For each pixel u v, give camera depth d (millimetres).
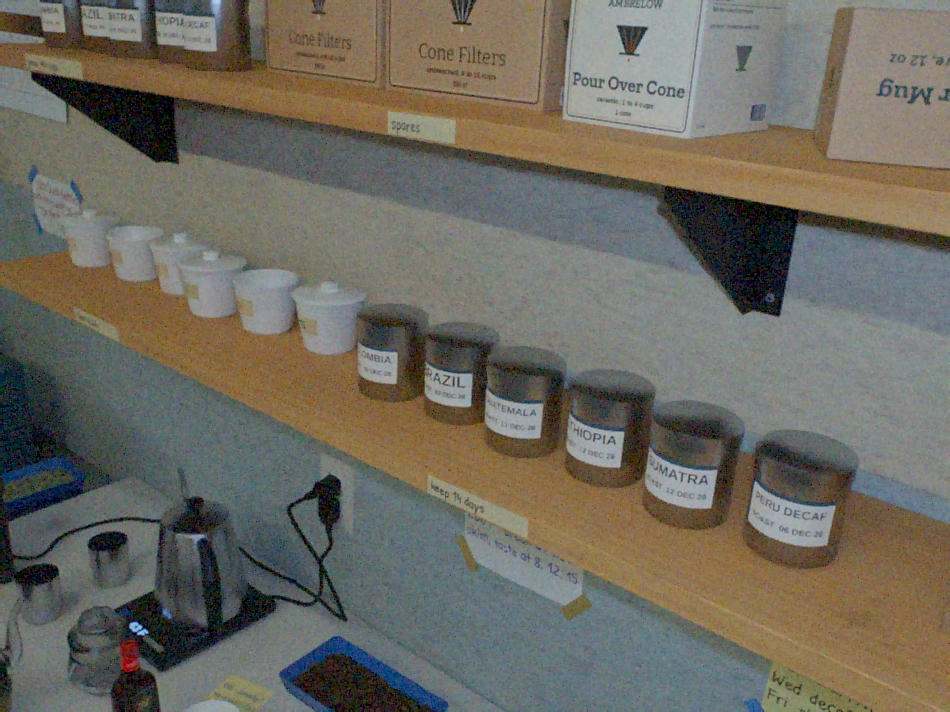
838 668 631
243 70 1075
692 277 921
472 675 1302
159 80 1016
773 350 884
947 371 786
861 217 566
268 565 1560
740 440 764
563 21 815
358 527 1390
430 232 1140
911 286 787
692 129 696
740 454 921
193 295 1207
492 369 874
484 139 741
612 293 987
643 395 822
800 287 851
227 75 1011
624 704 1126
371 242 1214
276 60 1053
